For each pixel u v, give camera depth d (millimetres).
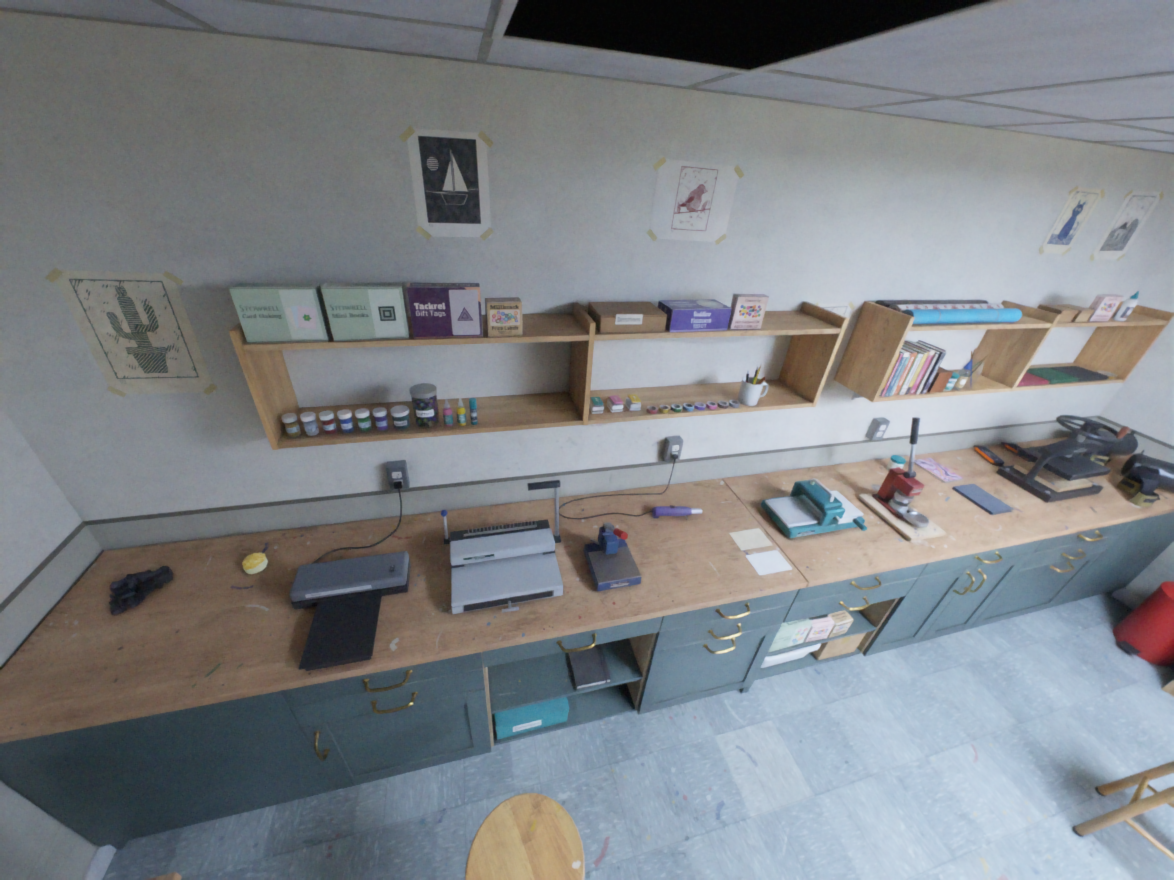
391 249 1344
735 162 1462
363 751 1575
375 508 1819
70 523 1491
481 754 1872
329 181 1219
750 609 1717
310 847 1585
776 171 1511
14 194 1072
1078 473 2159
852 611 2240
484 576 1534
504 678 1786
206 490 1595
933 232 1798
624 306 1493
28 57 965
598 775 1833
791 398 1829
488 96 1209
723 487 2157
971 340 2183
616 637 1582
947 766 1934
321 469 1667
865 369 1909
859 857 1652
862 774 1890
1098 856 1688
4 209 1081
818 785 1847
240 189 1179
